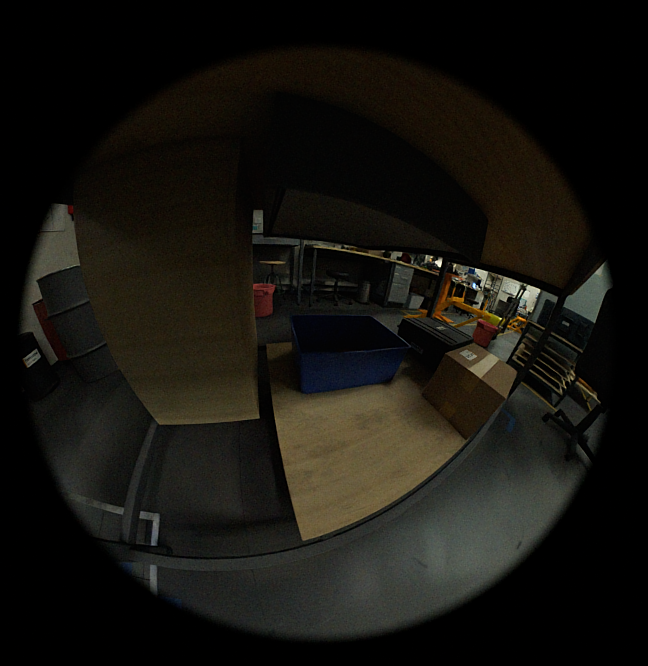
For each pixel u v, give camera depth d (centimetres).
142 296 18.6
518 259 31.6
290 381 56.3
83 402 34.3
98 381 49.5
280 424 40.7
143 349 22.7
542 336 37.2
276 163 10.6
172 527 18.8
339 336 77.7
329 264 252.5
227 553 18.5
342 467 31.5
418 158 12.7
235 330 28.5
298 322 69.0
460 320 259.3
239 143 12.5
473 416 33.8
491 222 21.9
